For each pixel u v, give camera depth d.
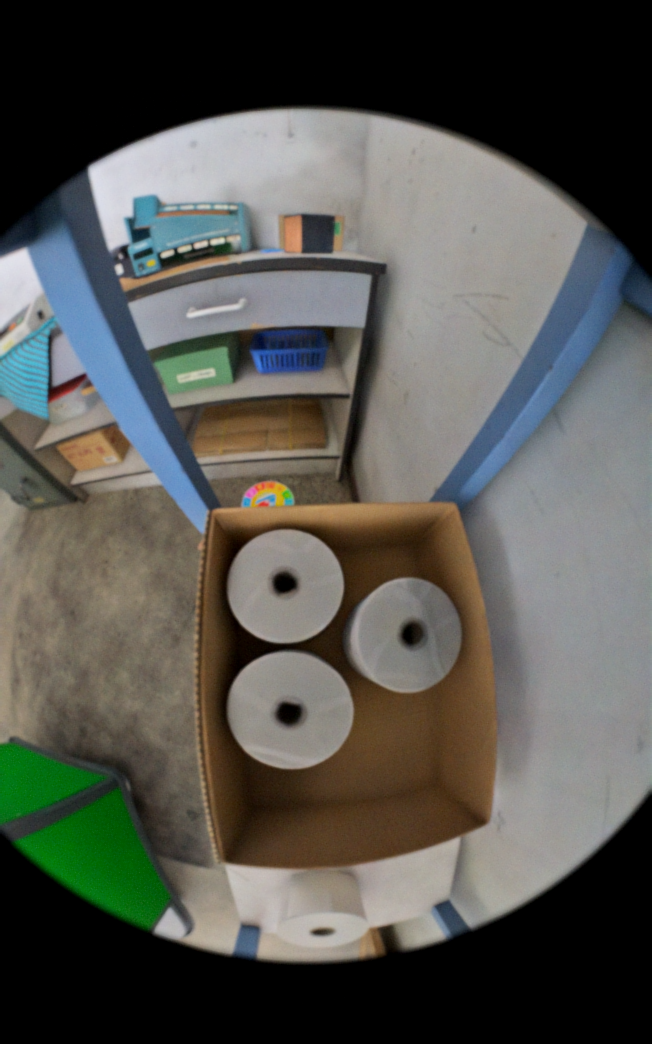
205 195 0.255
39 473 0.689
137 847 0.248
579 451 0.114
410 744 0.212
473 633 0.189
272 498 0.953
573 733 0.088
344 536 0.281
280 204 0.328
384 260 0.345
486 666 0.163
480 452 0.194
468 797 0.129
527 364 0.113
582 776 0.058
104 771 0.390
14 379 0.296
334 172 0.220
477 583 0.190
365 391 0.681
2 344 0.258
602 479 0.097
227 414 0.939
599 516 0.103
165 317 0.354
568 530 0.134
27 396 0.350
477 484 0.223
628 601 0.075
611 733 0.055
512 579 0.203
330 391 0.640
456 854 0.121
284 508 0.219
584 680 0.098
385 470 0.587
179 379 0.610
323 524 0.251
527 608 0.178
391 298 0.376
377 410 0.597
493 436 0.172
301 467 0.980
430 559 0.278
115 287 0.066
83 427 0.617
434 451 0.351
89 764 0.382
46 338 0.267
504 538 0.216
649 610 0.056
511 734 0.158
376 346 0.526
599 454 0.096
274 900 0.095
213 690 0.170
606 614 0.092
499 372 0.182
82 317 0.063
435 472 0.356
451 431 0.296
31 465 0.637
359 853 0.097
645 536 0.064
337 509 0.225
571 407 0.112
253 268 0.294
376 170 0.169
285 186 0.268
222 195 0.269
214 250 0.358
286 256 0.283
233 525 0.242
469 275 0.160
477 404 0.231
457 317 0.215
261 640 0.267
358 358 0.515
